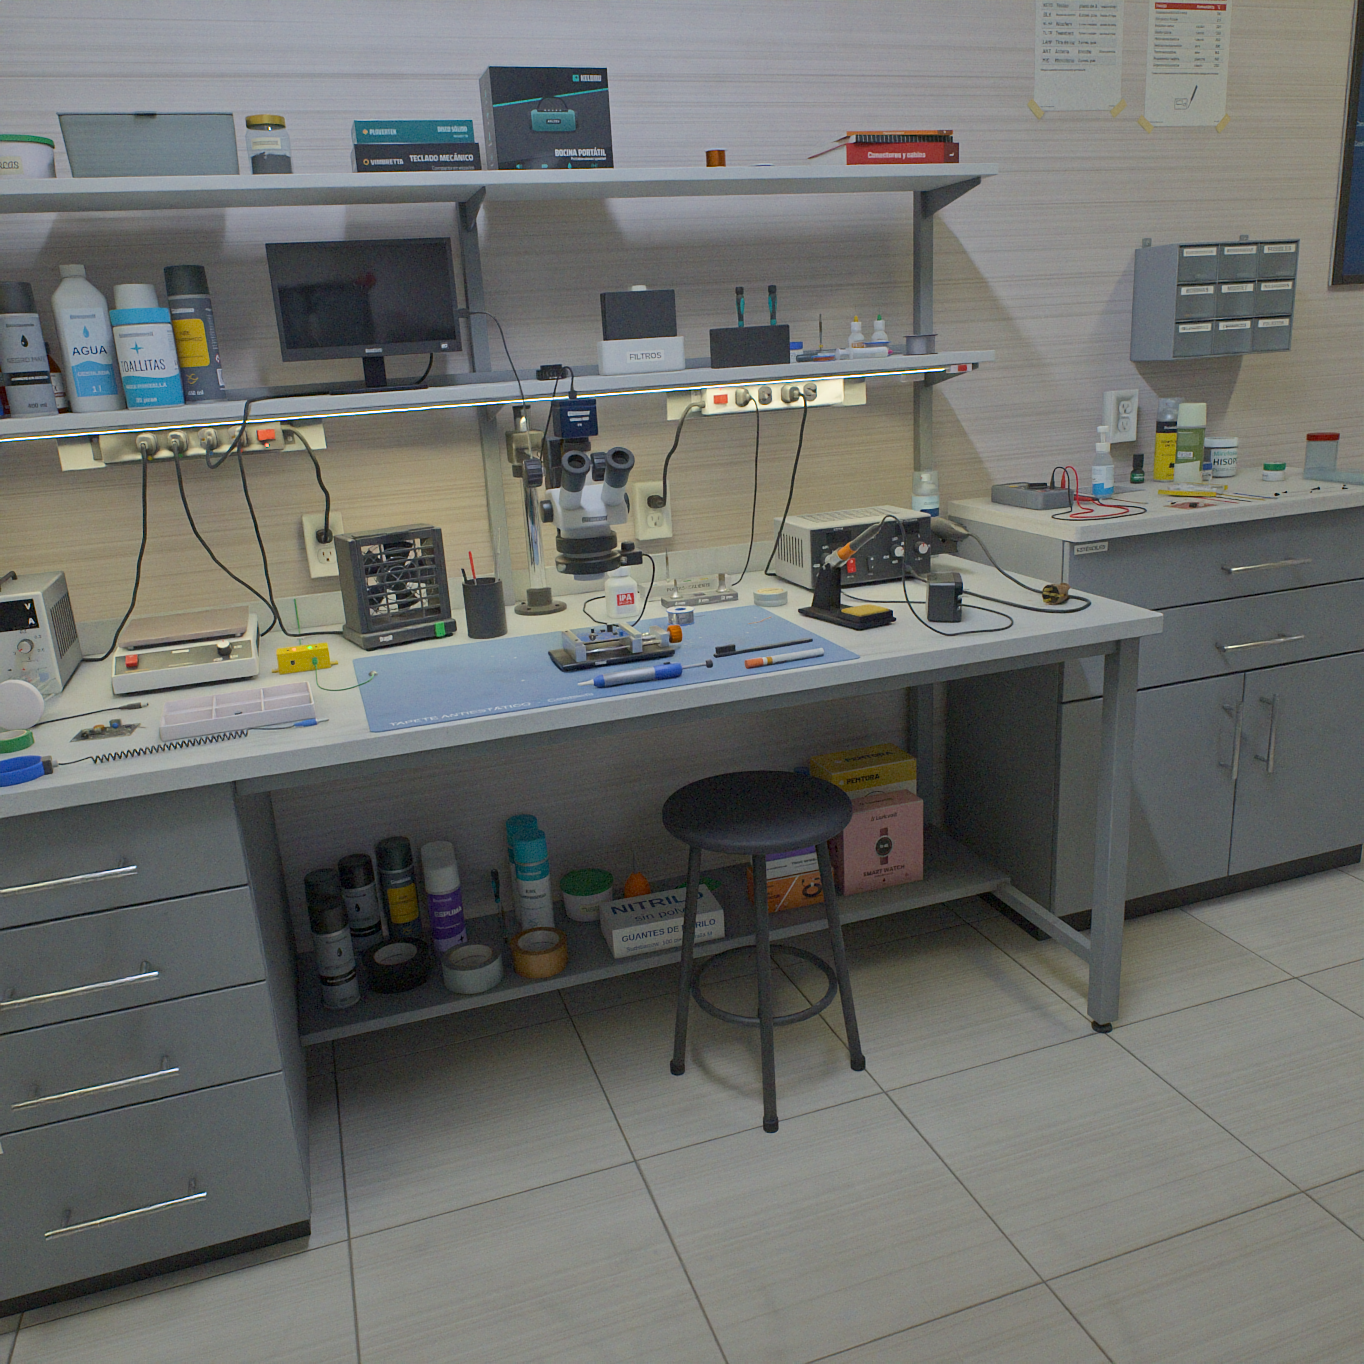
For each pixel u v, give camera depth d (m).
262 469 2.081
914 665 1.722
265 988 1.558
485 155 2.066
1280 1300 1.515
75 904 1.450
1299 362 2.754
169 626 1.864
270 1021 1.572
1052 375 2.549
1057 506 2.321
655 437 2.298
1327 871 2.659
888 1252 1.638
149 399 1.773
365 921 2.197
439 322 1.935
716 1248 1.665
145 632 1.831
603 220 2.160
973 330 2.460
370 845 2.324
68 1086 1.506
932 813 2.661
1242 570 2.235
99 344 1.807
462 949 2.144
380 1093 2.068
